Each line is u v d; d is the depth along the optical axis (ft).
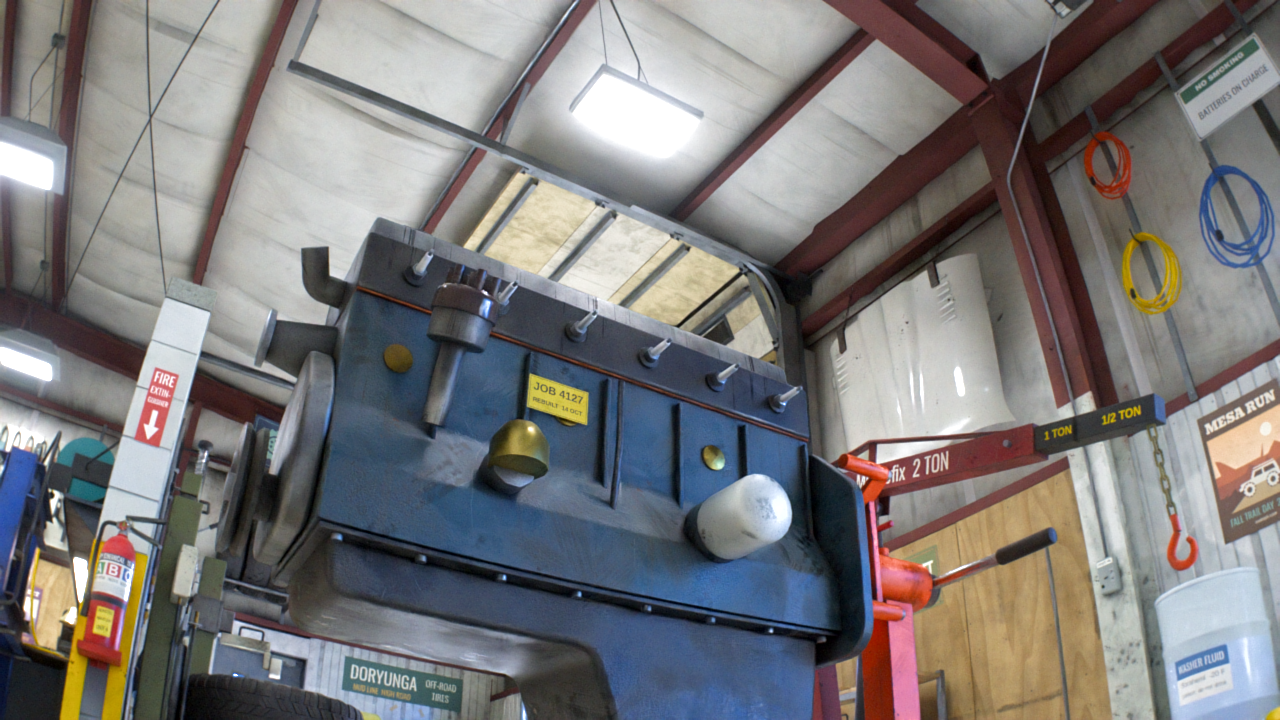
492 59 18.119
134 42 17.571
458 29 17.457
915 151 19.005
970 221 17.659
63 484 11.853
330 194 21.815
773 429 4.690
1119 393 13.366
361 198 21.630
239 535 3.149
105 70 18.375
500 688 30.023
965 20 16.004
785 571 4.092
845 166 19.838
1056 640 12.423
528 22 17.332
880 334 17.249
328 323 4.155
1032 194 15.150
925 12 15.617
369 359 3.600
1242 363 10.893
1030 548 4.609
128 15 16.966
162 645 9.616
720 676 3.750
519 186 19.549
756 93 18.380
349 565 3.098
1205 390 11.375
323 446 3.224
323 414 3.262
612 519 3.739
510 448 3.369
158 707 9.223
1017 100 16.483
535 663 3.759
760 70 17.907
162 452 9.420
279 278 24.588
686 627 3.776
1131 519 11.895
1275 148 11.505
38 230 23.767
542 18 17.289
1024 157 15.805
